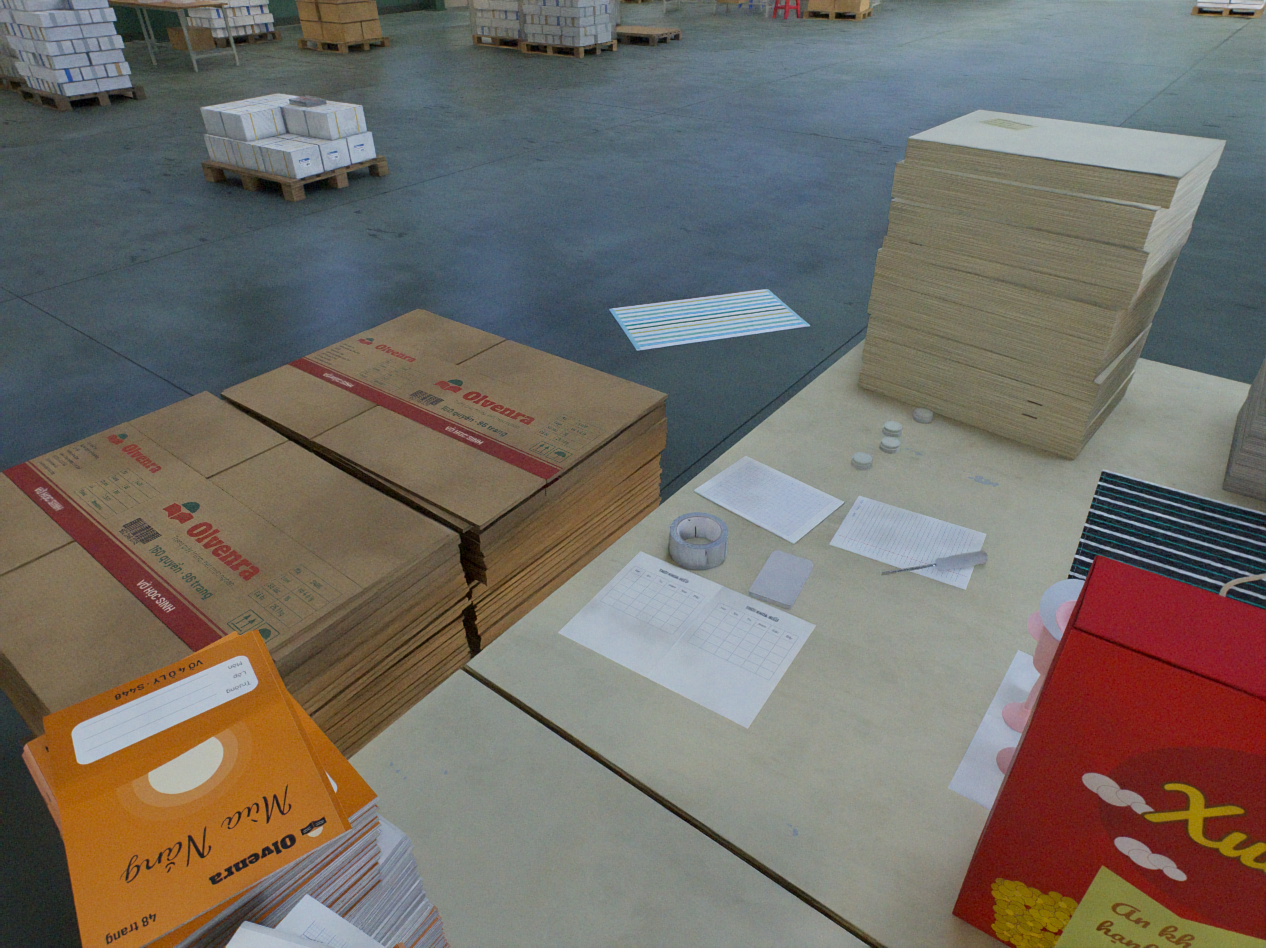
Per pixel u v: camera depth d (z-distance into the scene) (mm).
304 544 1414
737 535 1493
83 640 1232
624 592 1371
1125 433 1768
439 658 1537
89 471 1607
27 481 1580
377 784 1073
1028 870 823
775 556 1427
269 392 1890
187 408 1810
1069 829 766
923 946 899
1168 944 765
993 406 1749
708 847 996
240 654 721
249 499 1525
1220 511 1531
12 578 1349
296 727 661
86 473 1601
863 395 1918
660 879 964
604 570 1418
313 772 628
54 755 635
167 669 706
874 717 1154
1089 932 816
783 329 4003
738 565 1425
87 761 632
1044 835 788
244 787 616
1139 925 774
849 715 1157
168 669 706
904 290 1777
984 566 1416
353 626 1320
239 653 722
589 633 1294
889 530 1495
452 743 1125
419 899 737
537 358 2020
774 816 1030
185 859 571
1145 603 680
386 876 682
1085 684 680
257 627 1250
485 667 1238
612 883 961
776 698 1184
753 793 1057
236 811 601
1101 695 676
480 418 1782
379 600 1339
